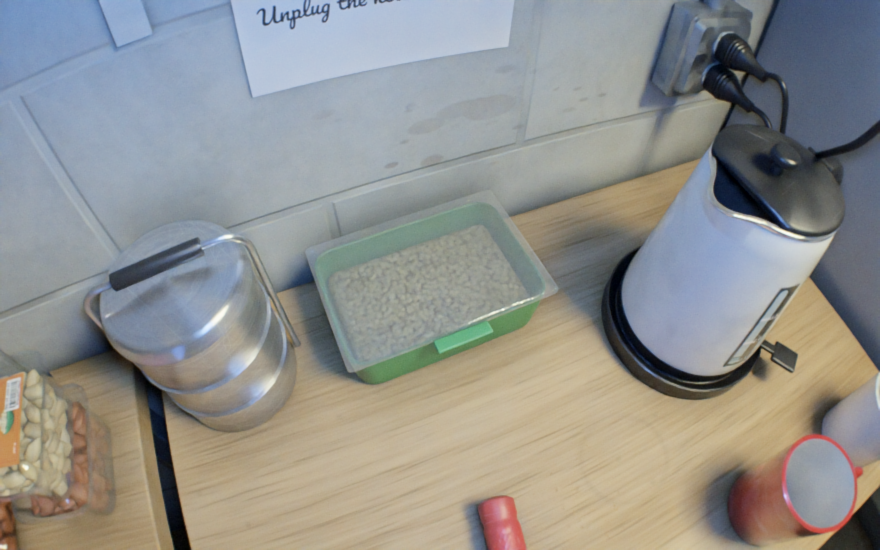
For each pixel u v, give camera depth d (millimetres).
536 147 510
